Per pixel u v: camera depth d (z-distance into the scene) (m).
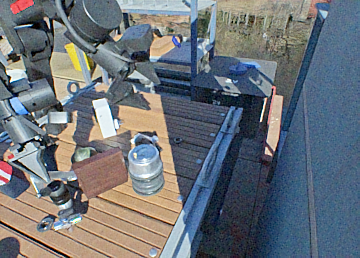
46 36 0.547
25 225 0.510
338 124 0.276
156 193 0.575
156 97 1.022
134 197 0.571
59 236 0.488
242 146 1.643
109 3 0.337
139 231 0.494
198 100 1.695
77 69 2.360
